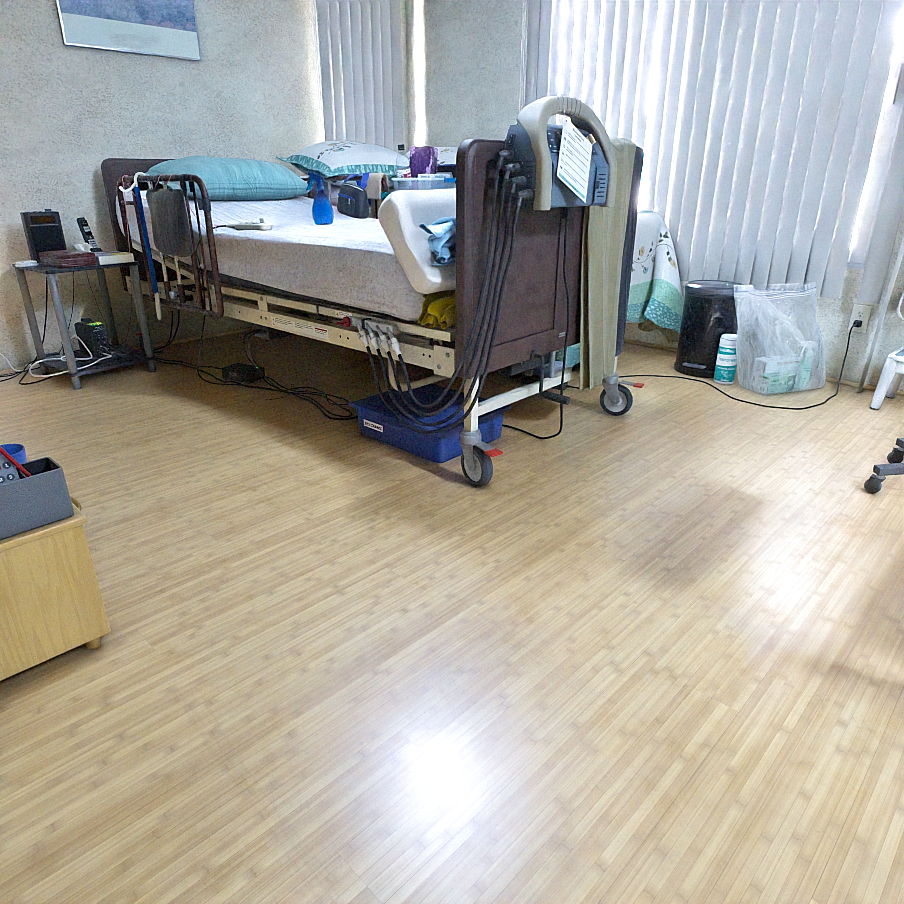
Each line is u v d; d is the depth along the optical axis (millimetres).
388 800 918
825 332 2813
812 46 2503
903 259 2536
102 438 2218
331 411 2477
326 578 1436
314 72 3657
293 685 1130
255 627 1277
